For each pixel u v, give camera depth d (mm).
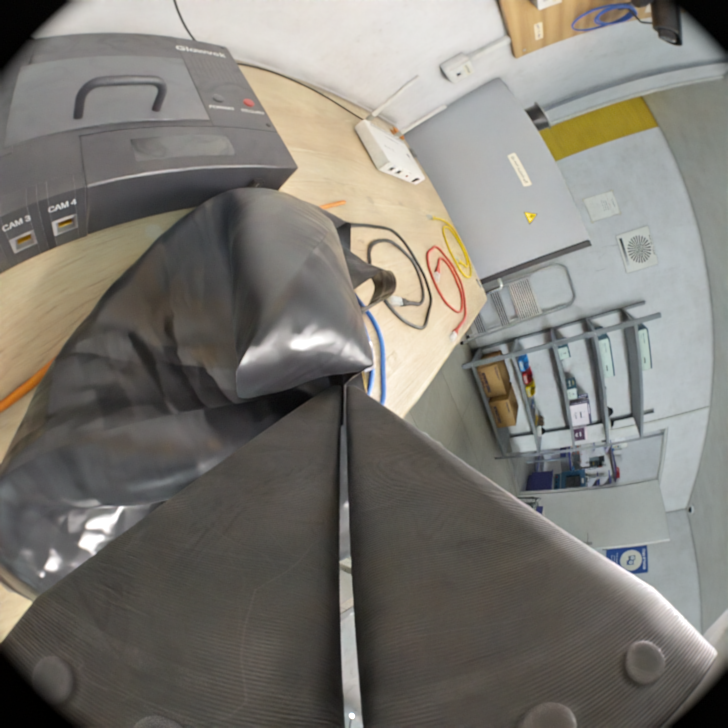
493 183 643
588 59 321
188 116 121
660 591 1182
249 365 70
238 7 128
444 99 548
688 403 1528
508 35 277
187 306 136
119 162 89
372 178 412
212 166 140
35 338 79
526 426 2763
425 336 404
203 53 129
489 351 2662
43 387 63
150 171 105
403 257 414
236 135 157
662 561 1456
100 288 116
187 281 138
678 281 1301
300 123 301
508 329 2452
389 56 335
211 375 126
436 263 514
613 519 2001
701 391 1401
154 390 96
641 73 305
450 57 363
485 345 2659
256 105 177
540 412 2601
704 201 774
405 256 420
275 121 264
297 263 92
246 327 78
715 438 1222
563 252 625
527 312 2182
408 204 495
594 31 193
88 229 102
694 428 1523
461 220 749
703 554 988
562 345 1966
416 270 430
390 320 344
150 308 121
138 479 68
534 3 150
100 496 58
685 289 1277
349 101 451
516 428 2846
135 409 81
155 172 108
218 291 146
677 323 1426
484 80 471
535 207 612
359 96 451
